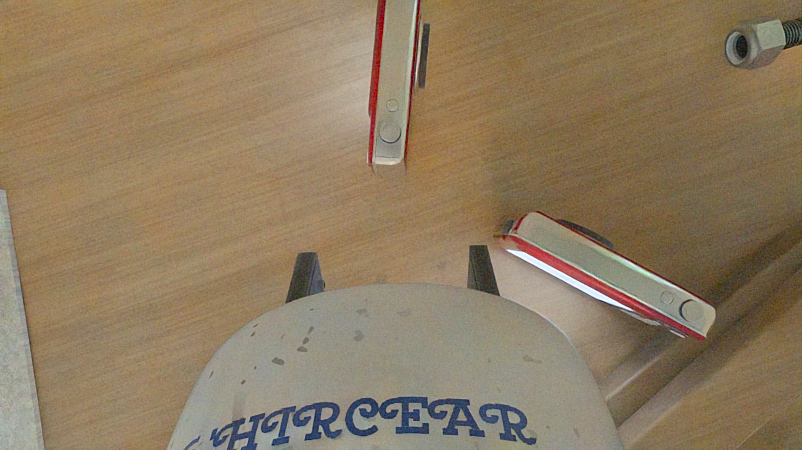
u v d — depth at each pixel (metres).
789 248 0.238
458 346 0.068
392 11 0.198
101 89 0.256
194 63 0.257
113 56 0.257
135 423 0.253
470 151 0.255
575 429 0.063
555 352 0.074
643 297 0.195
